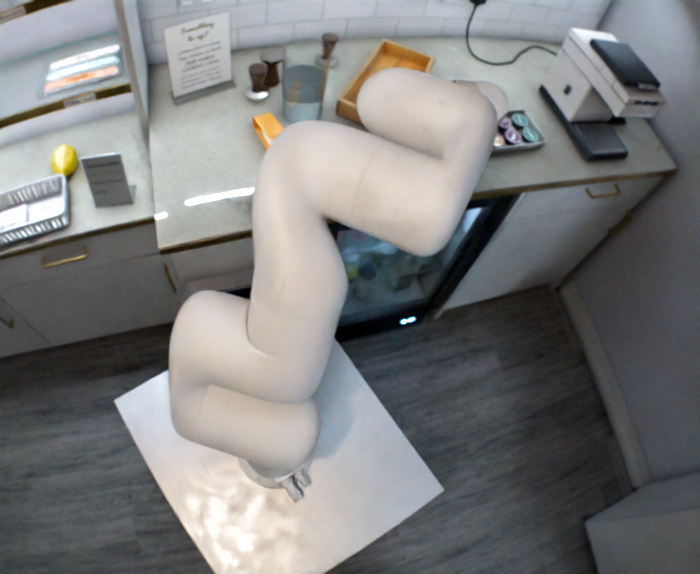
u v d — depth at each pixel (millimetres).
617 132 1270
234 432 504
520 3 1264
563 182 1139
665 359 1483
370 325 1750
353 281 1811
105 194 1074
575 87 1130
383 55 1237
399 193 384
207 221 946
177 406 490
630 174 1200
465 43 1344
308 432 517
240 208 969
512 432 1746
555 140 1196
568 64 1126
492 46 1361
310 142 402
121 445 1540
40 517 1359
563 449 1734
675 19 1081
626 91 969
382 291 1808
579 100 1131
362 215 404
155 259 1297
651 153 1259
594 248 1742
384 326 1807
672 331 1435
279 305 409
